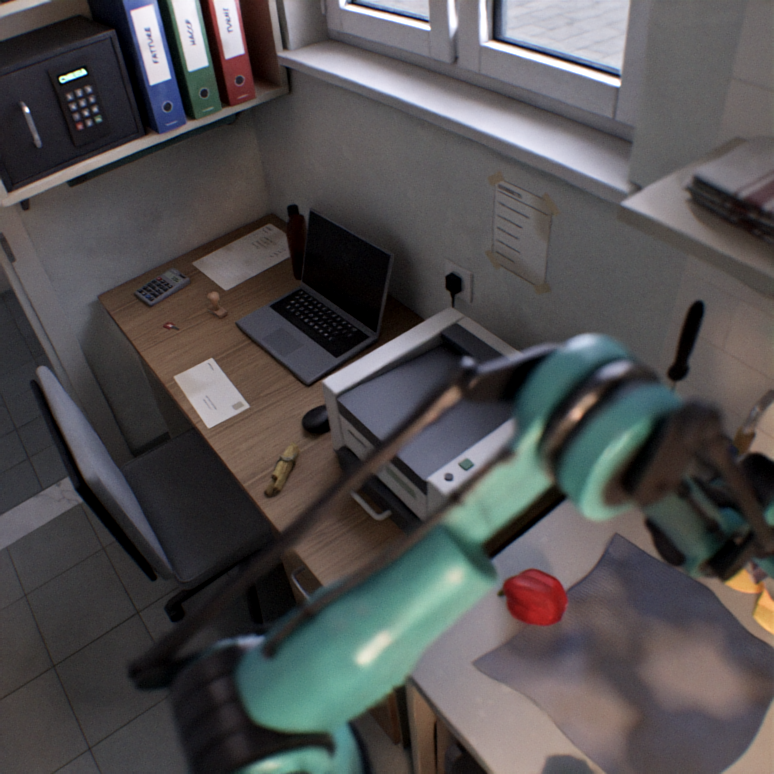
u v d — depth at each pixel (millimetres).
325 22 1647
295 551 1288
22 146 1397
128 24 1377
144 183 1904
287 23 1588
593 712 862
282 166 1998
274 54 1643
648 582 988
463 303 1567
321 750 473
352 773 557
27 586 2131
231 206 2128
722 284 961
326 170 1792
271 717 455
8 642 1987
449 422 1221
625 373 416
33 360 2988
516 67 1201
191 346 1761
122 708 1814
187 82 1527
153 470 1834
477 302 1519
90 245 1902
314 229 1766
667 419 397
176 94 1527
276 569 2101
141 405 2326
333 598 463
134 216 1940
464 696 902
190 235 2093
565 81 1126
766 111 779
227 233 2154
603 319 1212
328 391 1297
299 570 1377
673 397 407
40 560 2202
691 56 825
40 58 1320
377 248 1597
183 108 1625
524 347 1454
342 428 1333
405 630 448
